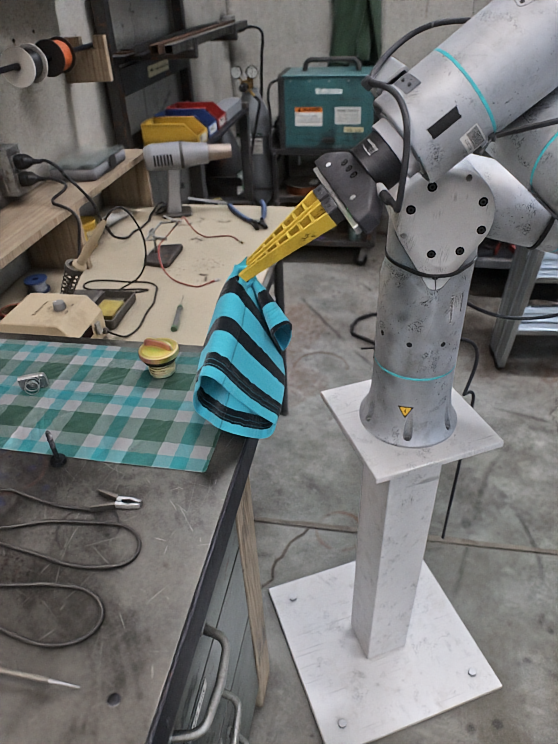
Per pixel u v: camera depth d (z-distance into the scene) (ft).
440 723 3.909
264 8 8.995
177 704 1.456
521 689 4.065
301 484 5.817
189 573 1.645
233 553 2.731
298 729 3.923
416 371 2.619
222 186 8.290
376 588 3.686
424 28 1.814
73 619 1.536
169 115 6.326
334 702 4.026
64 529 1.791
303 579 4.869
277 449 6.249
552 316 2.984
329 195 1.831
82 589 1.600
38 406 2.303
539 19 1.487
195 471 1.976
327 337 8.052
